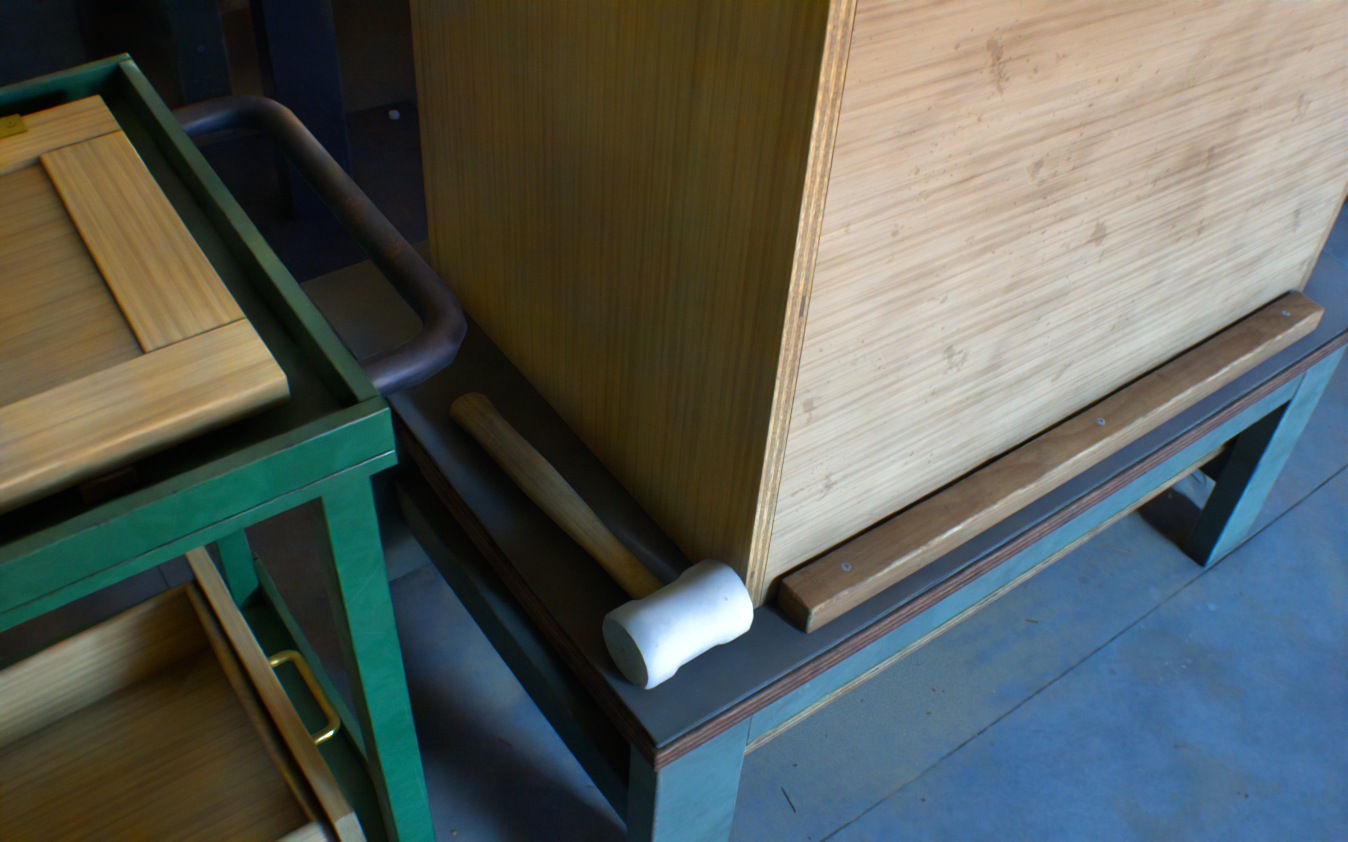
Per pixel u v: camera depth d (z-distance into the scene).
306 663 1.105
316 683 1.090
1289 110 1.001
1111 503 1.185
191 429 0.614
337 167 0.824
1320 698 1.429
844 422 0.860
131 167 0.760
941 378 0.907
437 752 1.307
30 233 0.716
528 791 1.282
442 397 1.094
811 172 0.675
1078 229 0.898
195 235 0.766
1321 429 1.784
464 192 1.076
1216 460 1.527
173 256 0.697
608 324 0.941
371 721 0.800
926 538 0.974
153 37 2.402
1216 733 1.386
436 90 1.044
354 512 0.672
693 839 1.053
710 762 0.971
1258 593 1.545
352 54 2.387
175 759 1.087
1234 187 1.023
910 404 0.902
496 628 1.251
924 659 1.440
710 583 0.888
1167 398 1.117
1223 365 1.158
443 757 1.303
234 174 2.038
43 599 0.559
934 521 0.987
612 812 1.271
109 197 0.735
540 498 0.980
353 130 2.158
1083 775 1.338
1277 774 1.350
